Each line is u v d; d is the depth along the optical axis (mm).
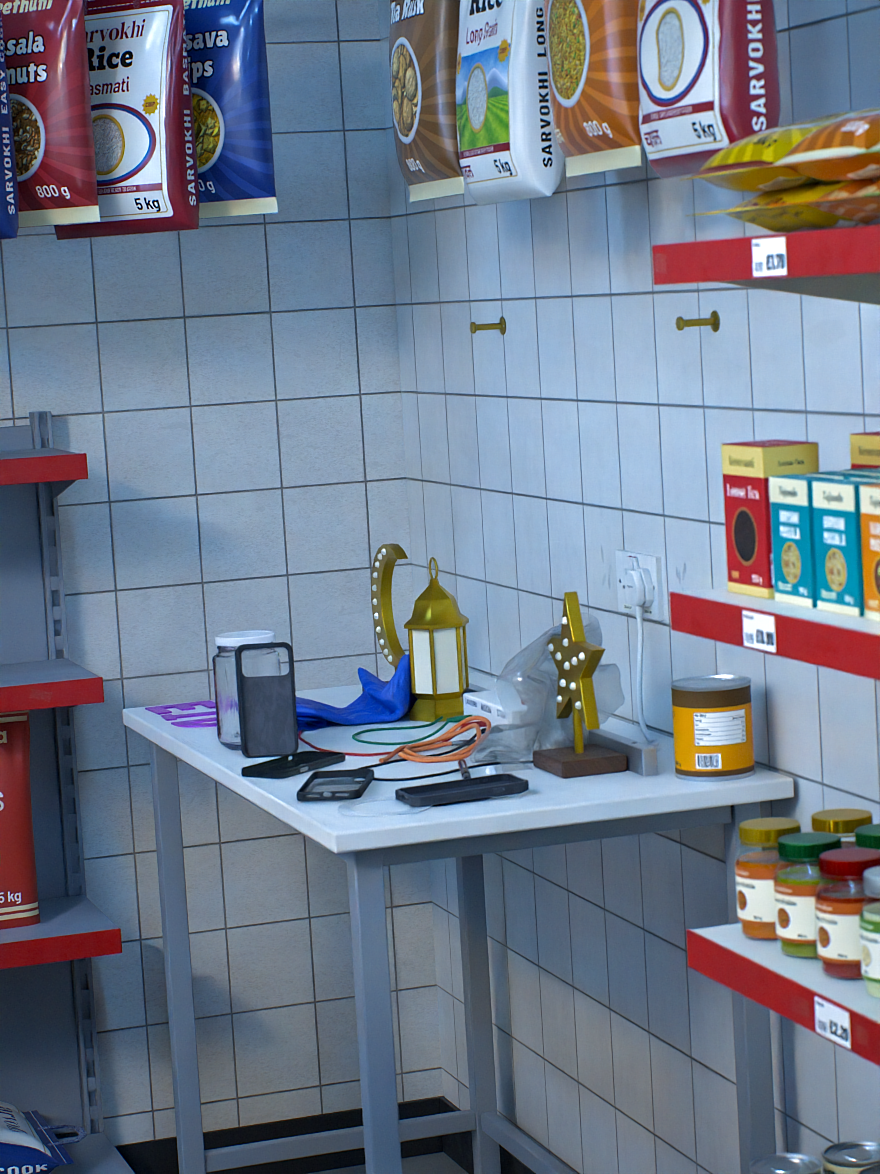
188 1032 4368
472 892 4499
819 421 3295
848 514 2551
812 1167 2855
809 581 2639
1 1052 4677
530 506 4263
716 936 2842
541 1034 4431
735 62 2910
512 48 3512
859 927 2619
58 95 4058
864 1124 3348
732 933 2851
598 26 3233
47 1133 4546
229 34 4143
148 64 4100
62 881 4686
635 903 3994
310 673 4820
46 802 4666
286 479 4778
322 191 4757
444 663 4042
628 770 3544
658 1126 3987
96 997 4747
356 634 4841
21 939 4369
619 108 3229
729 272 2629
